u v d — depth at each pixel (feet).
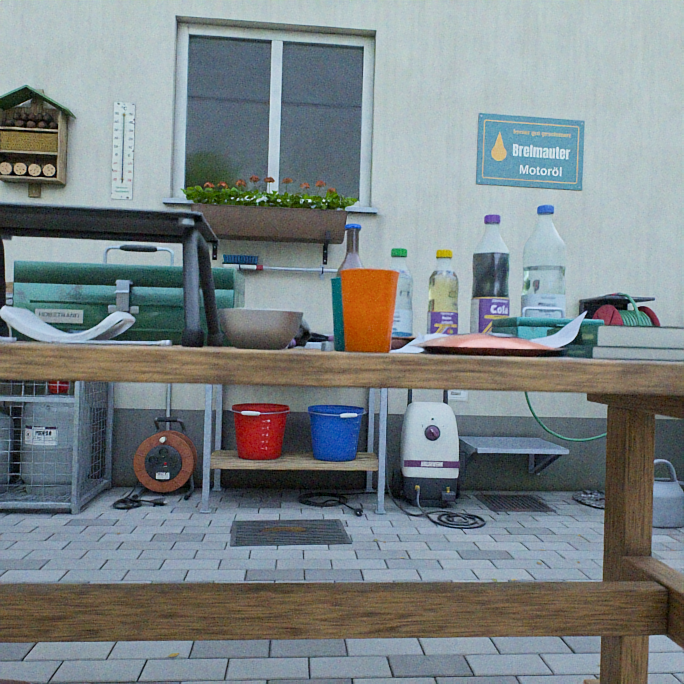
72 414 9.375
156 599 3.179
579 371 2.335
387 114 11.055
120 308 3.600
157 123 10.710
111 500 9.726
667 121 11.506
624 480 3.939
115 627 3.161
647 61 11.473
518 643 5.362
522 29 11.269
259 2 10.862
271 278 10.875
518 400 11.256
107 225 2.922
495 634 3.332
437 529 8.676
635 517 3.932
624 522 3.930
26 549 7.376
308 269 10.725
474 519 9.136
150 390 10.695
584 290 11.365
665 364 2.365
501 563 7.368
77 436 8.854
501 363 2.309
